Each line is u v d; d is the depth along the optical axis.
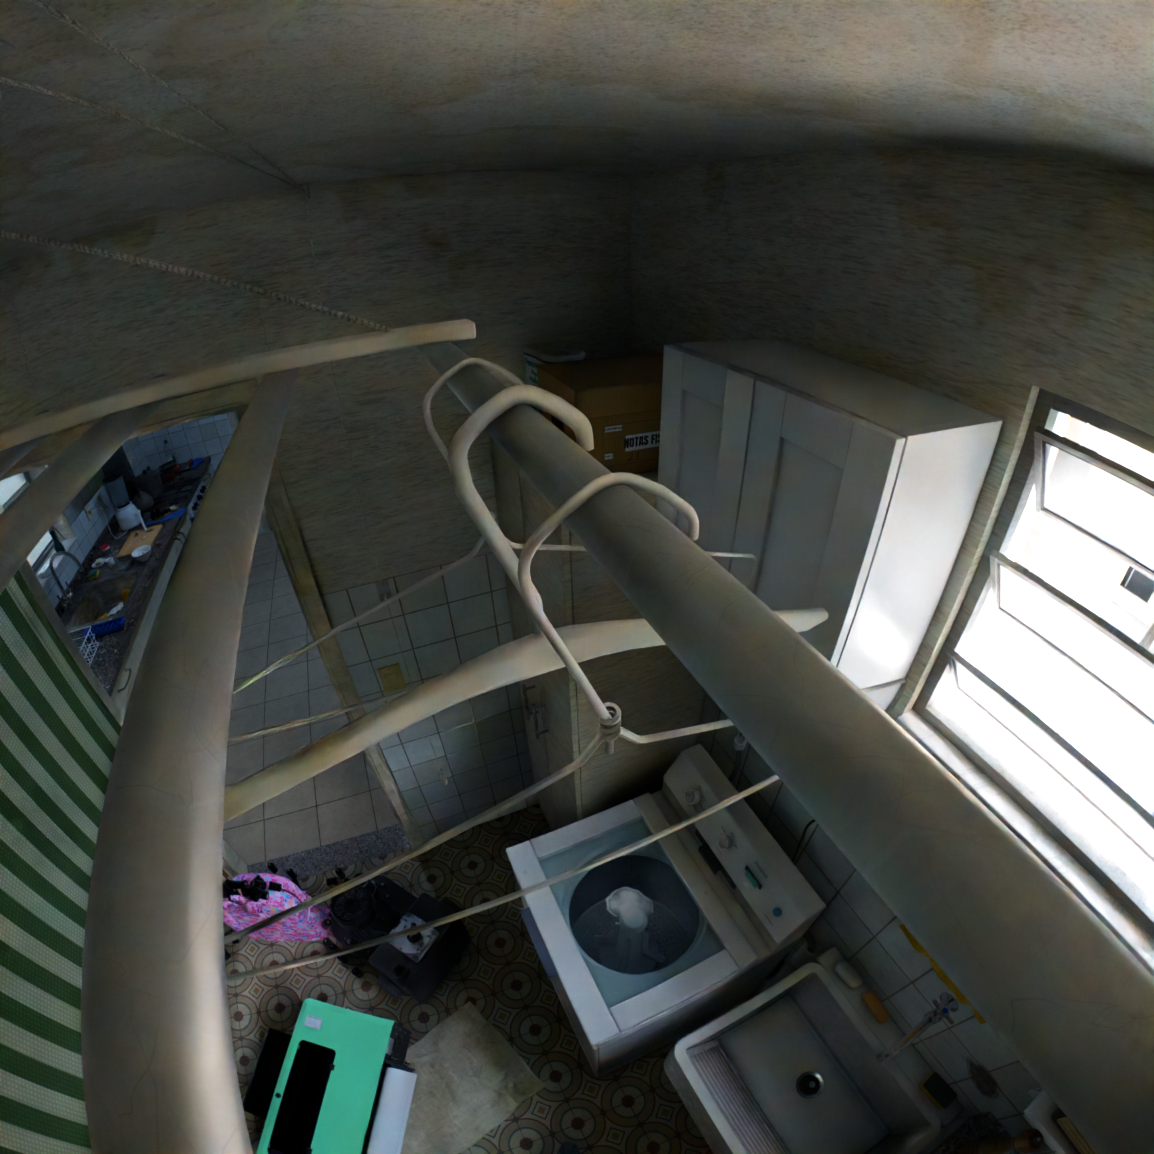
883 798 0.061
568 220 1.285
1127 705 0.591
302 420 1.258
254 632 3.597
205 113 0.323
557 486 0.143
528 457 0.161
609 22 0.300
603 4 0.268
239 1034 1.477
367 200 1.060
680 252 1.200
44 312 0.816
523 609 1.616
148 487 3.482
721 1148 0.877
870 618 0.709
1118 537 0.564
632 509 0.122
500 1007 1.734
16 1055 0.082
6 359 0.807
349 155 0.737
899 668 0.862
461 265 1.238
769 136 0.688
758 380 0.720
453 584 1.714
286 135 0.525
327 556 1.473
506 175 1.160
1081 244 0.453
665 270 1.278
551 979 1.742
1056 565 1.992
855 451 0.597
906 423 0.581
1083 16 0.138
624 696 1.460
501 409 0.183
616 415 1.042
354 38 0.281
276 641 3.525
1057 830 0.659
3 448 0.200
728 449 0.825
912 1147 0.732
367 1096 1.239
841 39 0.286
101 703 0.270
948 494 0.647
